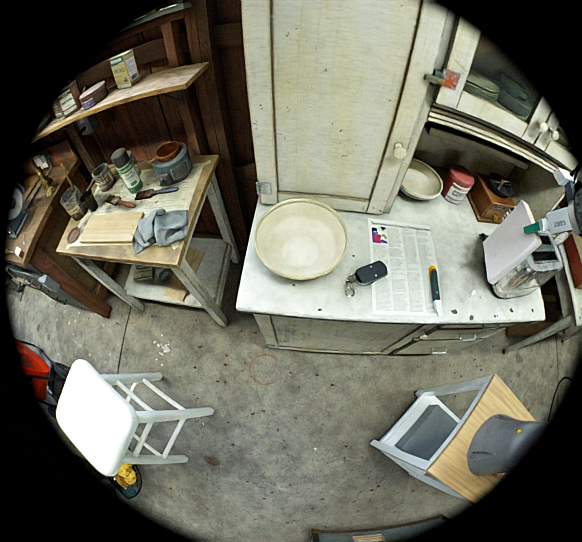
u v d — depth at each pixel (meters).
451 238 0.774
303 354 1.420
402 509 0.939
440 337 0.961
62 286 0.988
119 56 0.464
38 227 0.743
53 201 0.825
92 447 0.491
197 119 0.903
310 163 0.648
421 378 1.348
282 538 0.857
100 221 0.813
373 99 0.463
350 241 0.754
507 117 0.391
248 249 0.735
